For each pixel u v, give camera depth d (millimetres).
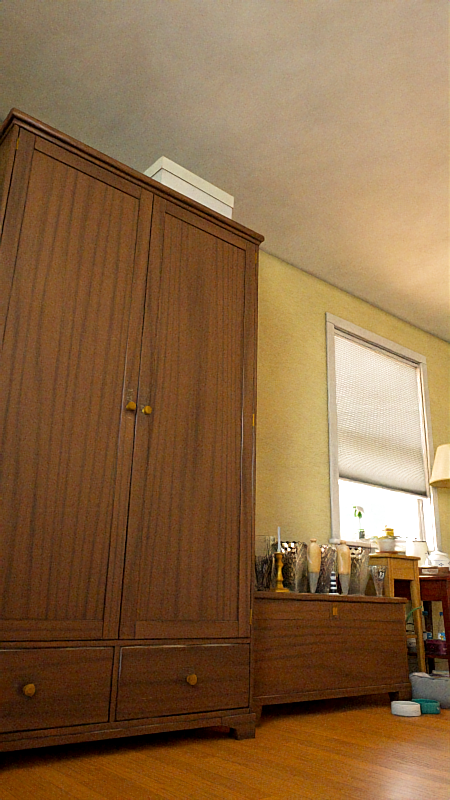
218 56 2330
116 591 1851
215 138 2744
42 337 1898
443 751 1936
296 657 2428
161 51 2316
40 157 2048
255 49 2295
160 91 2499
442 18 2151
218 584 2104
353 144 2753
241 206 3211
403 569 3206
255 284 2580
